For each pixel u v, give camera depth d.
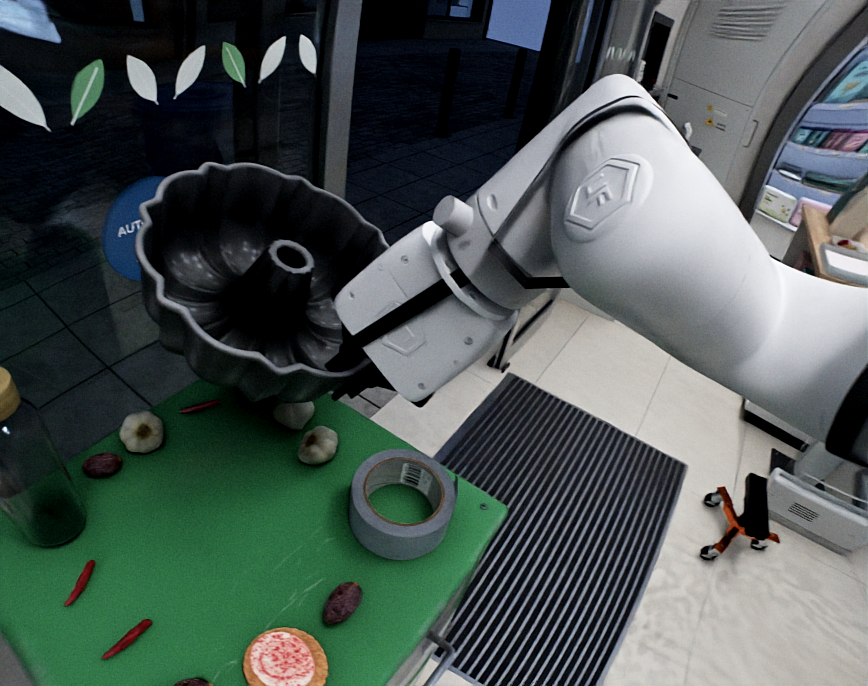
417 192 4.070
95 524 0.482
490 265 0.288
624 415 2.321
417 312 0.329
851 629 1.606
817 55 3.675
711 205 0.176
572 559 1.695
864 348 0.188
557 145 0.253
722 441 2.271
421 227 0.324
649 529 1.829
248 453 0.592
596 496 1.924
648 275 0.181
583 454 2.087
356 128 5.209
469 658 1.387
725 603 1.588
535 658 1.404
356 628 0.454
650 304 0.195
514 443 2.079
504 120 6.446
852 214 2.235
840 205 2.496
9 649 0.736
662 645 1.455
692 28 2.843
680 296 0.191
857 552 1.849
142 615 0.420
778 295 0.222
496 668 1.371
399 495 0.577
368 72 7.716
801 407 0.207
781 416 0.220
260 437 0.613
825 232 2.367
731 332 0.215
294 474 0.578
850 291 0.208
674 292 0.188
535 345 2.652
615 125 0.218
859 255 2.090
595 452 2.105
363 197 3.831
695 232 0.174
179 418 0.616
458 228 0.290
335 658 0.428
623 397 2.422
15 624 0.399
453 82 5.086
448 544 0.538
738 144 3.021
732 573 1.692
